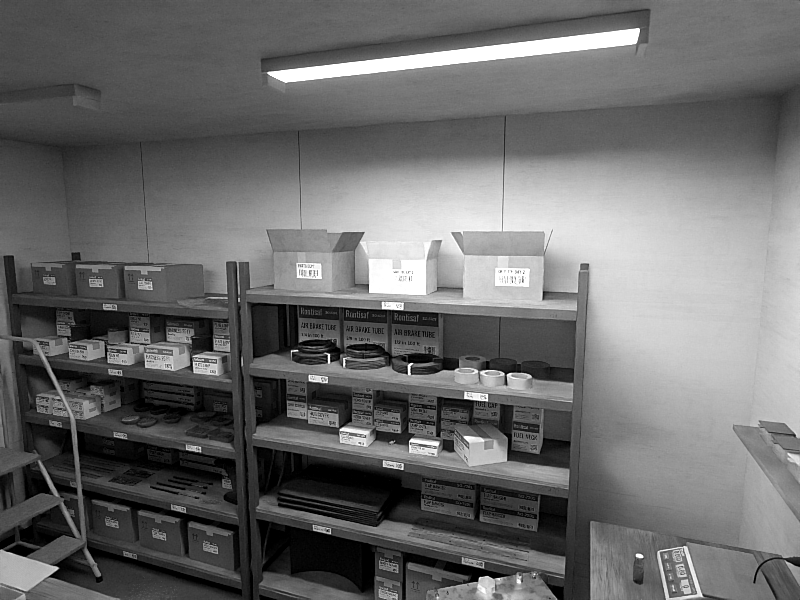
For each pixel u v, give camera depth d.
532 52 1.539
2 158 3.293
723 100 2.287
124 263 3.272
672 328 2.477
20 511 2.996
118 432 3.126
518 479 2.315
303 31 1.497
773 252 2.222
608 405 2.623
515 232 2.231
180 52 1.676
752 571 1.738
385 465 2.531
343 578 2.960
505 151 2.631
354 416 2.917
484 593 1.884
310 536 2.994
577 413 2.185
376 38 1.551
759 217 2.299
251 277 3.256
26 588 1.634
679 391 2.502
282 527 3.432
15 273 3.307
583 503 2.731
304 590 2.862
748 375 2.394
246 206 3.199
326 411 2.899
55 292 3.264
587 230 2.548
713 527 2.531
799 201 1.972
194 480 3.269
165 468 3.463
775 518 2.057
